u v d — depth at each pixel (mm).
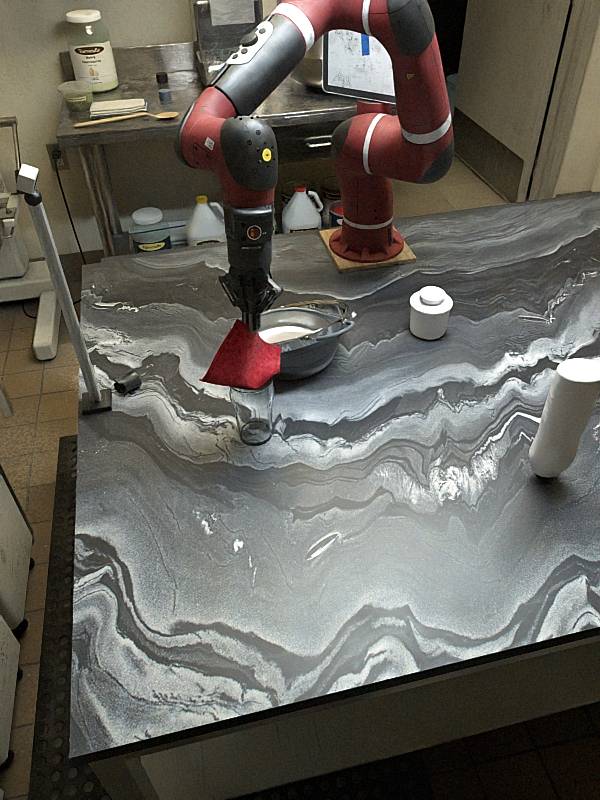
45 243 1119
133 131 2149
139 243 2561
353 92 1553
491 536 1107
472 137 3869
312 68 2218
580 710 1605
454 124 4060
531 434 1283
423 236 1880
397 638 975
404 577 1052
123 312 1628
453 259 1781
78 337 1251
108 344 1532
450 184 3835
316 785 1486
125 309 1638
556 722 1585
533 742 1553
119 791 1000
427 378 1415
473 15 3617
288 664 949
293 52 1132
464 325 1555
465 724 1363
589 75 2991
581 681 1424
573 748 1541
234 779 1296
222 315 1609
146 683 933
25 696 1661
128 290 1703
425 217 1972
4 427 2395
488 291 1661
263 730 1363
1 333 2831
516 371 1425
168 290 1698
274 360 1236
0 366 2661
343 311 1443
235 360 1165
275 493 1187
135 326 1583
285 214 2665
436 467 1225
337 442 1279
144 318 1607
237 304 1151
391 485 1195
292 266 1773
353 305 1628
